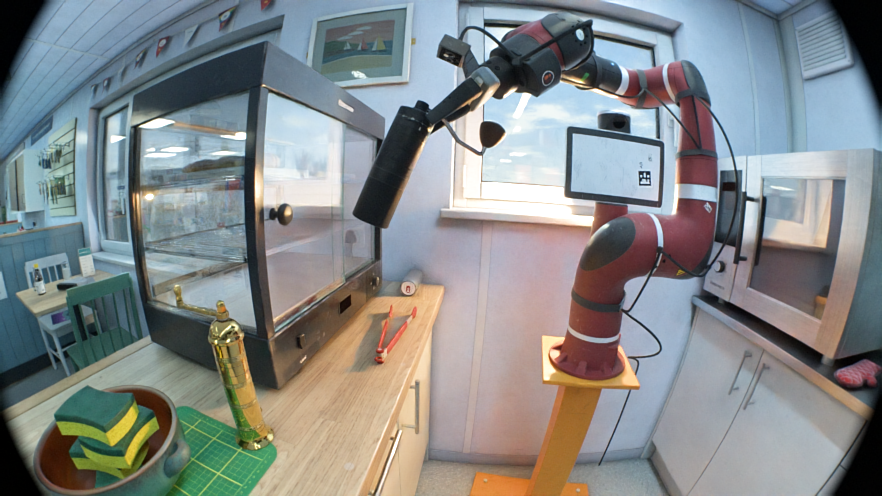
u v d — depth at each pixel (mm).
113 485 127
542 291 1073
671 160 986
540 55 348
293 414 406
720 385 749
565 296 1064
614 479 1053
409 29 939
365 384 511
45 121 1444
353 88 1026
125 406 193
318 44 998
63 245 1305
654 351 1051
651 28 897
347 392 482
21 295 742
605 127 591
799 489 286
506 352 1135
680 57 864
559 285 1060
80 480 138
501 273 1082
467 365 1167
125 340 1132
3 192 2120
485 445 1238
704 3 726
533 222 1005
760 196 626
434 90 992
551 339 836
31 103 1083
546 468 753
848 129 447
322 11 975
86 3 579
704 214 490
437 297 984
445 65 969
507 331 1119
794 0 486
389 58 979
